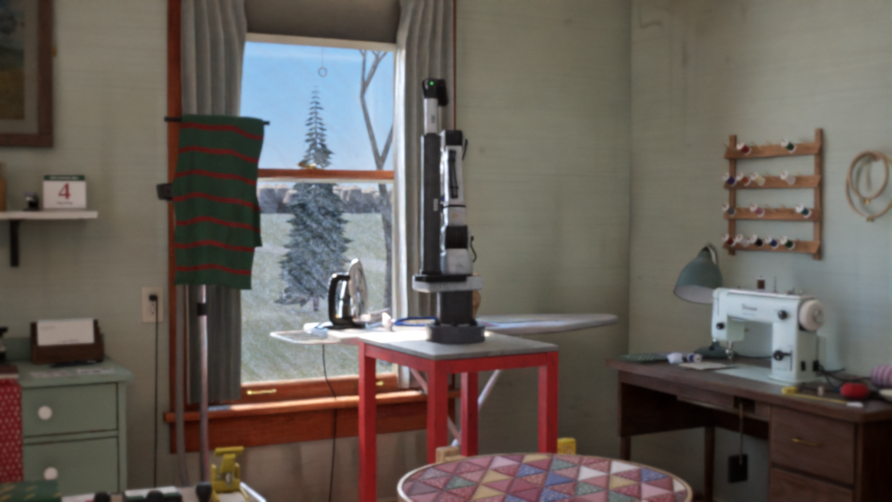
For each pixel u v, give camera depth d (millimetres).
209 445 3598
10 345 3273
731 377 3259
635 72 4322
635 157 4332
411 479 1848
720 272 3538
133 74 3459
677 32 4089
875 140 3274
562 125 4209
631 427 3673
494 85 4065
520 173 4131
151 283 3511
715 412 3824
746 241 3728
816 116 3483
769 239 3598
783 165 3617
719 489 3921
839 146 3401
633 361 3569
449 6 3895
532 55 4136
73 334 3265
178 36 3500
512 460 1990
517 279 4142
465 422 3387
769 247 3641
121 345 3474
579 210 4260
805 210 3472
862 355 3332
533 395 4195
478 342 3067
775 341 3211
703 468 3997
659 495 1748
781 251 3594
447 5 3900
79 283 3407
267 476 3715
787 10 3586
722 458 3905
